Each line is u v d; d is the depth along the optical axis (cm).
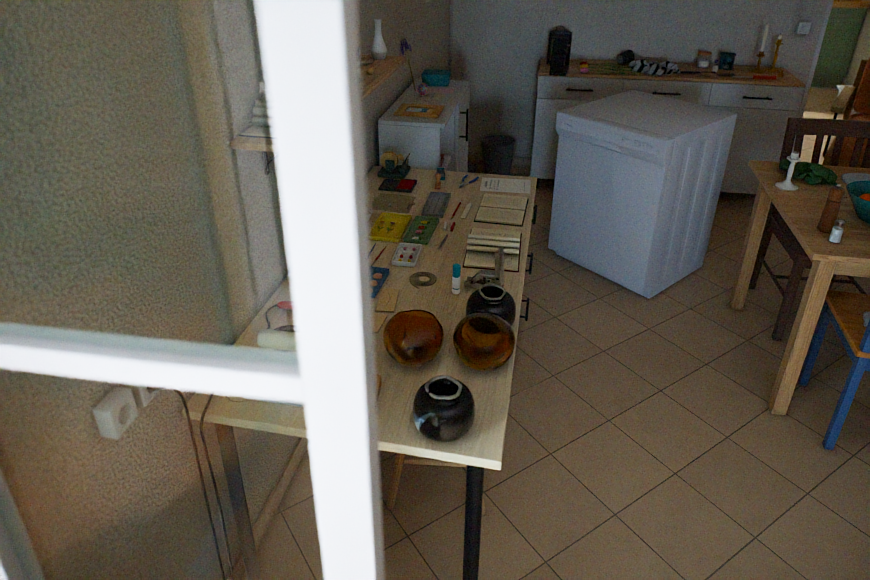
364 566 80.2
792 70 415.9
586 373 268.3
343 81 52.0
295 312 63.8
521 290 189.8
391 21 297.5
